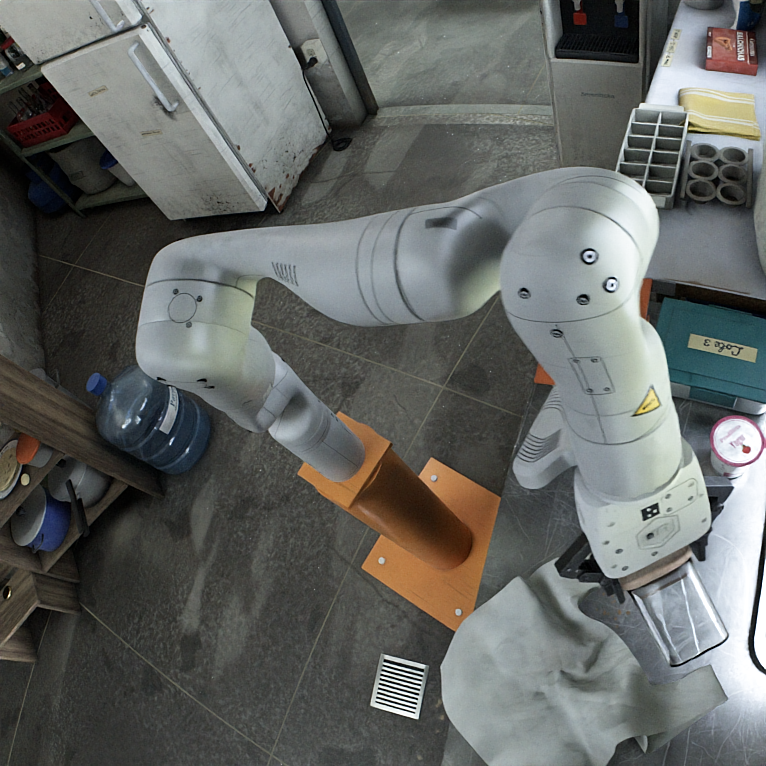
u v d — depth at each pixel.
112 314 1.902
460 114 2.053
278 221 1.956
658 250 0.866
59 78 1.024
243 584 1.660
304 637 1.628
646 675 0.761
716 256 0.864
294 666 1.611
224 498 1.717
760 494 0.807
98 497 1.491
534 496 0.808
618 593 0.555
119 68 1.054
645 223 0.283
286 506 1.709
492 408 1.762
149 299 0.320
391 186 1.969
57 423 1.236
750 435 0.752
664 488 0.429
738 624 0.773
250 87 1.470
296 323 1.845
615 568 0.499
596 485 0.423
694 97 0.931
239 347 0.375
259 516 1.703
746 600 0.779
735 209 0.885
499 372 1.786
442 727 1.580
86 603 1.648
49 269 1.998
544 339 0.296
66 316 1.919
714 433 0.753
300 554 1.678
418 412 1.764
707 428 0.826
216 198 1.735
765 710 0.751
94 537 1.697
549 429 0.436
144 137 1.366
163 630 1.630
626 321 0.282
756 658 0.765
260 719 1.578
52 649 1.612
